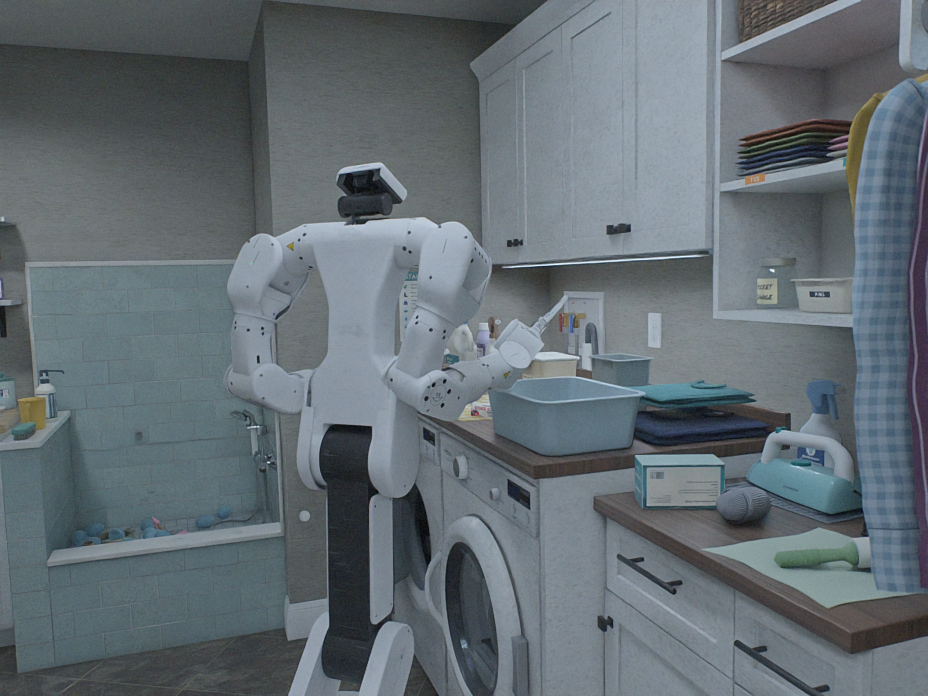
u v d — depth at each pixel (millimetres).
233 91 3496
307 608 2987
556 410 1668
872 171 921
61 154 3285
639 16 1935
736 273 1734
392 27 2919
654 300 2498
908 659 1063
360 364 1543
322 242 1584
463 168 3061
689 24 1747
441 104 3008
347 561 1560
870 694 1046
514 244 2671
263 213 3171
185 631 2946
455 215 3066
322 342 2930
